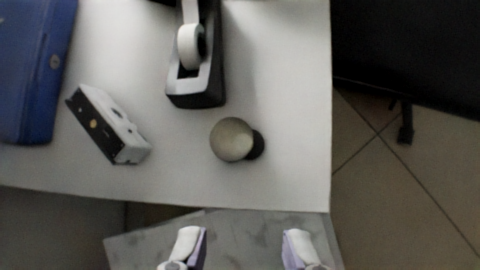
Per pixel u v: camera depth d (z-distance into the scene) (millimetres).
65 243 833
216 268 564
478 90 623
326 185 411
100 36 501
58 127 502
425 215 1038
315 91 425
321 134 418
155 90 471
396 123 1088
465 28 632
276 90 435
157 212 1231
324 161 414
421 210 1043
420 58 646
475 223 997
